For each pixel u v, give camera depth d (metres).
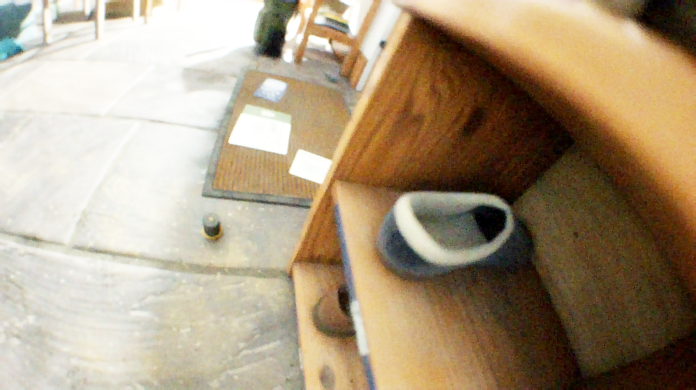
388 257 0.209
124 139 0.469
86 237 0.303
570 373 0.216
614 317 0.206
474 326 0.215
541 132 0.266
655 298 0.160
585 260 0.263
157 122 0.554
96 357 0.213
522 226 0.286
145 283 0.322
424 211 0.250
